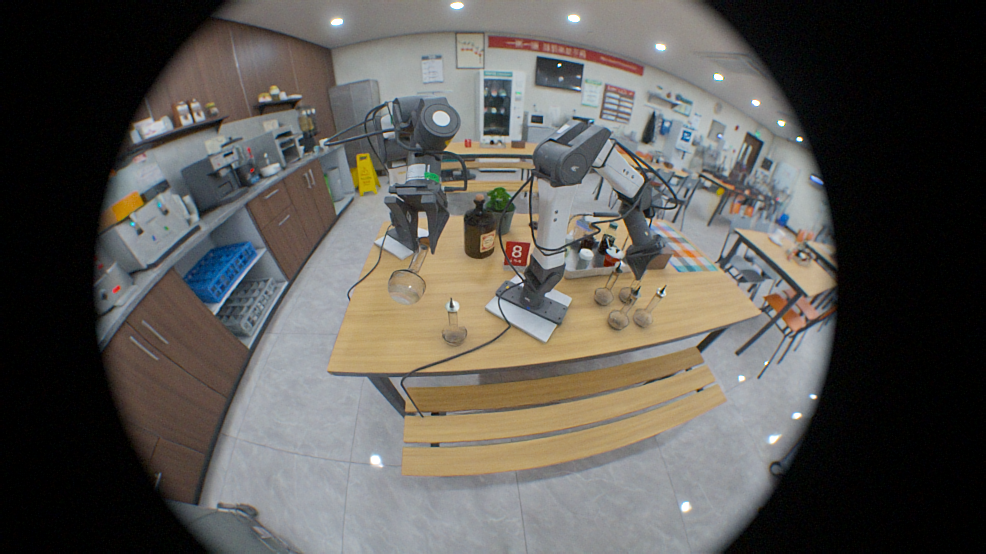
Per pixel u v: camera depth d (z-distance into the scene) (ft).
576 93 11.269
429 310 2.049
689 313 1.890
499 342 1.792
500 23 7.611
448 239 2.910
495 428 2.155
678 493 2.103
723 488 1.868
